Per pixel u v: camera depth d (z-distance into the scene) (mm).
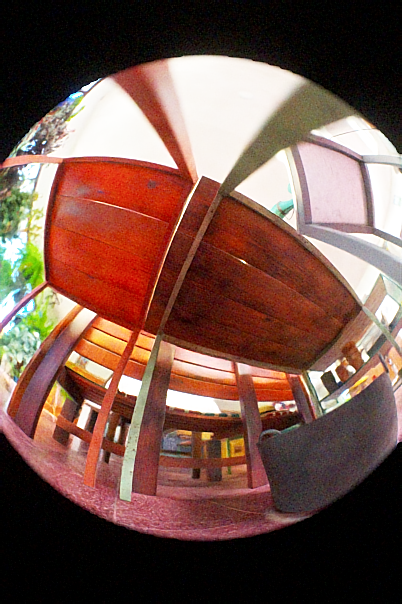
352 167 198
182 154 156
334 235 224
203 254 504
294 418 759
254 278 547
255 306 611
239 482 377
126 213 429
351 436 75
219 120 1209
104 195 383
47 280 521
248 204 389
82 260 506
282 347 752
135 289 581
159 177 372
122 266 529
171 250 496
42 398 239
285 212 657
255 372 935
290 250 486
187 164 205
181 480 458
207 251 499
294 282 552
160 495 172
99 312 609
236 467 1116
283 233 456
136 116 1017
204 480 489
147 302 576
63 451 187
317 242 2246
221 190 321
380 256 114
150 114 54
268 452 182
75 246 471
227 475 633
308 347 770
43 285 490
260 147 76
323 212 325
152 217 452
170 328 673
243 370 863
